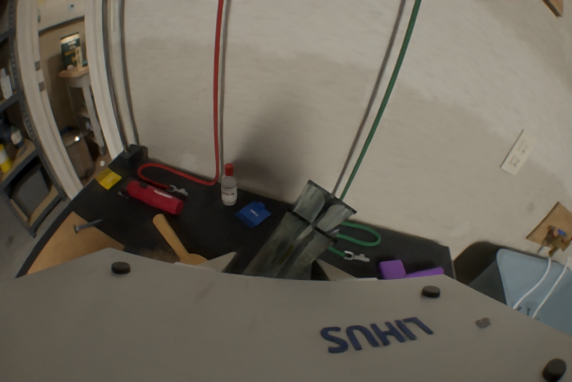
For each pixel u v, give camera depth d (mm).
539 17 114
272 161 518
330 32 311
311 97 397
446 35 249
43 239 304
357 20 285
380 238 486
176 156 588
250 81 404
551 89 188
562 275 357
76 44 1033
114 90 397
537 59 176
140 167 530
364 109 385
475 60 252
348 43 316
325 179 513
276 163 519
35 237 881
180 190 499
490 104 287
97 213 406
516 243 465
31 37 423
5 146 752
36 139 810
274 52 356
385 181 473
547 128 241
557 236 321
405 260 455
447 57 273
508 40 194
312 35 322
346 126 417
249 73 393
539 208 359
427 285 54
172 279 53
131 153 527
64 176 1051
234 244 431
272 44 347
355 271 423
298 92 397
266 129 467
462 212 463
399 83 334
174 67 412
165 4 315
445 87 308
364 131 413
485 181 389
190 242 415
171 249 394
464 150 367
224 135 503
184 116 493
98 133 1460
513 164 327
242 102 438
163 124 524
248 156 526
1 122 604
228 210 492
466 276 633
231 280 59
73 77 1115
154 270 55
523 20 147
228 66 392
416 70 309
